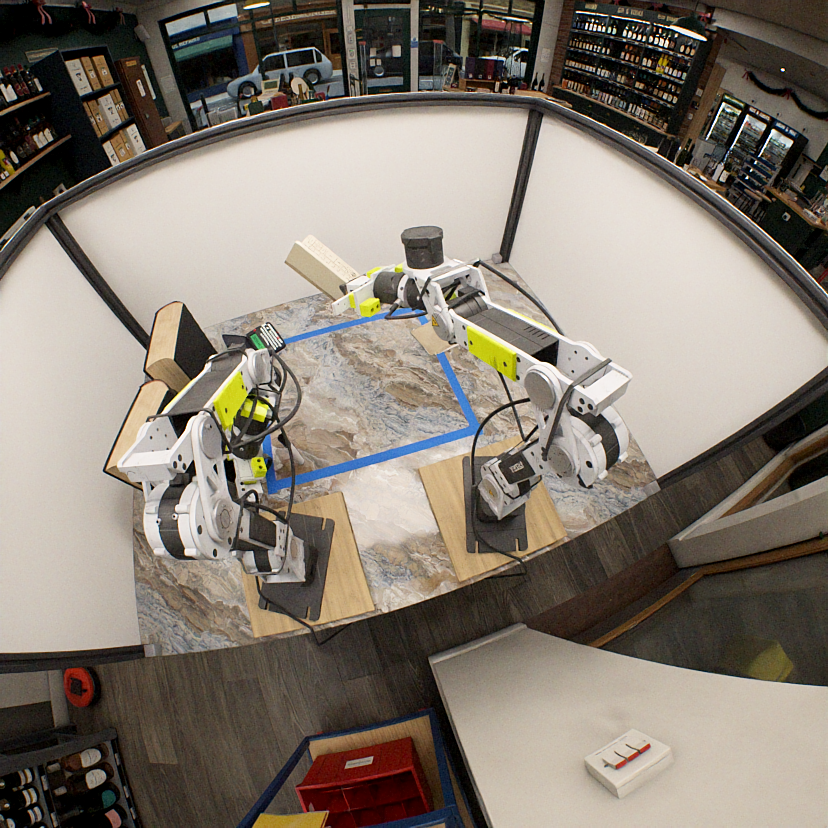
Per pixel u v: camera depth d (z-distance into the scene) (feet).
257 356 1.473
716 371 1.590
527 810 0.763
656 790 0.572
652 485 2.194
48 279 1.604
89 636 1.287
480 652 3.507
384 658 3.966
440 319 1.411
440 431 2.560
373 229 2.919
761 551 2.771
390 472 2.399
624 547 4.621
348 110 1.847
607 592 4.272
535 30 12.893
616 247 2.094
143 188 1.809
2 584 0.865
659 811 0.474
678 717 0.897
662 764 0.665
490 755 1.286
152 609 1.828
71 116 4.492
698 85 7.854
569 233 2.527
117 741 2.835
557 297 3.016
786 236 8.125
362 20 11.245
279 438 2.049
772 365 1.203
